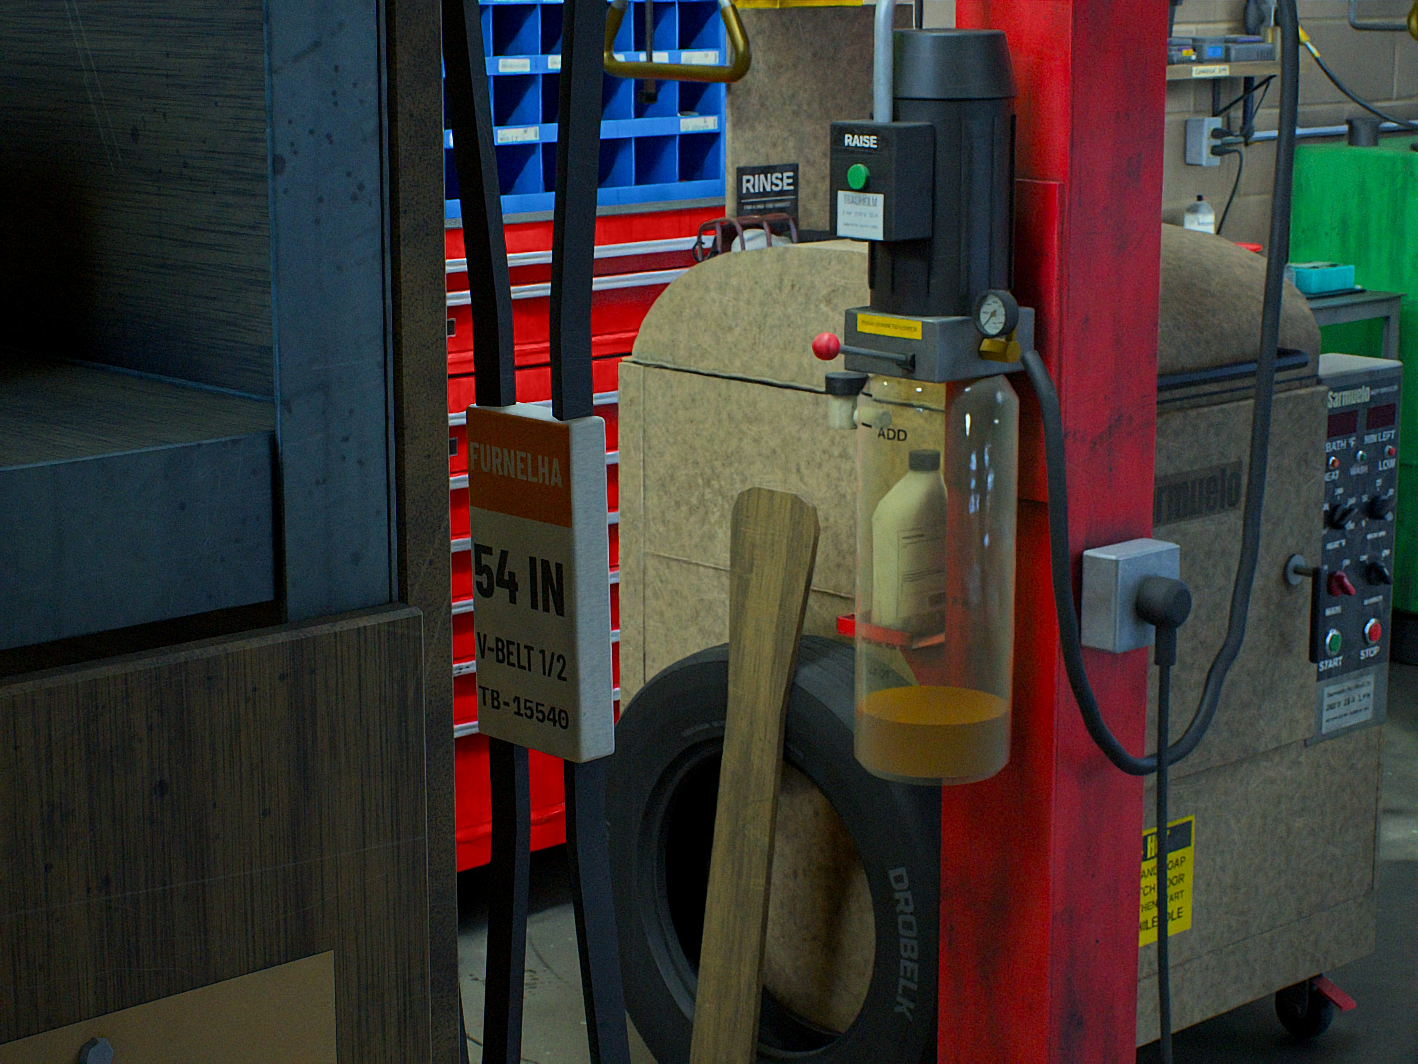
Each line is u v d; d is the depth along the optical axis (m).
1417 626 6.883
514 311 4.836
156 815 0.748
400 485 0.804
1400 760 6.097
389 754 0.798
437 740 0.825
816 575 4.128
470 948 4.961
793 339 4.095
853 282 3.995
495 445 0.928
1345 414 4.280
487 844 4.927
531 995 4.741
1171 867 4.154
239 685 0.760
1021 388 3.485
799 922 4.252
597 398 4.952
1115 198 3.471
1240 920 4.292
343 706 0.785
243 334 0.848
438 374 0.806
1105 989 3.687
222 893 0.766
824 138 4.596
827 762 3.898
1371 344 6.809
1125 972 3.711
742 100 4.462
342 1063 0.803
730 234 4.452
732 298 4.174
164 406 0.822
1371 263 6.778
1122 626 3.490
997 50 3.315
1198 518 4.037
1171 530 3.998
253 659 0.762
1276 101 6.969
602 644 0.924
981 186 3.321
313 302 0.774
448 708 0.826
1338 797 4.422
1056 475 3.320
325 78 0.766
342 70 0.769
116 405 0.824
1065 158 3.403
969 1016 3.709
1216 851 4.224
